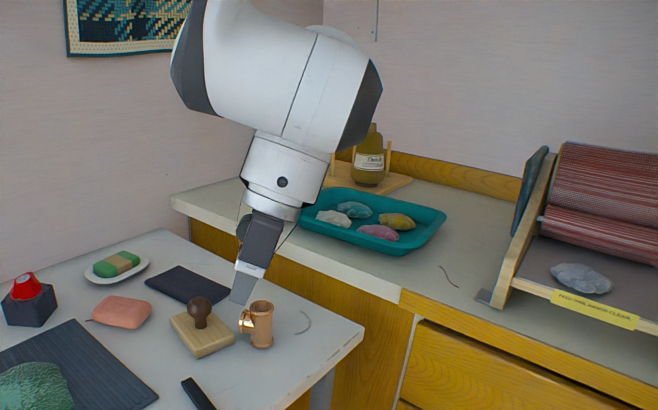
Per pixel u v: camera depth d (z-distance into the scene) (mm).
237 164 1155
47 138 736
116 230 915
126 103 845
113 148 853
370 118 315
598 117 817
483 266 664
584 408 478
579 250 585
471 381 593
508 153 987
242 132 1135
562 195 611
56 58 703
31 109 696
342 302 771
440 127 1102
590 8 771
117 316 611
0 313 636
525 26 867
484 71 969
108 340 591
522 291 584
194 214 942
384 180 1098
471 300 565
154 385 509
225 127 1082
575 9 789
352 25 1195
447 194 1047
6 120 667
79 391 481
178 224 1052
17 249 745
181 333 588
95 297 701
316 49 293
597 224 550
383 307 706
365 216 848
